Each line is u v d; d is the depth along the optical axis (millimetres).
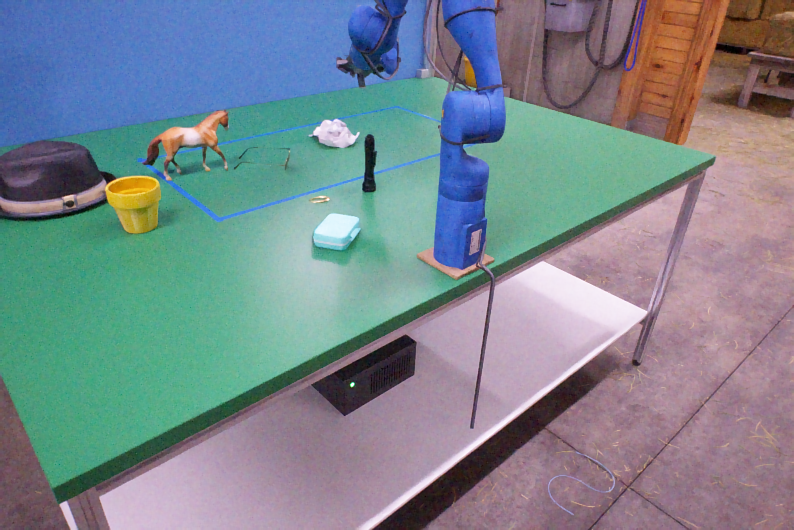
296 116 1962
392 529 1570
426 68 2552
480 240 1107
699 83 4367
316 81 2208
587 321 2065
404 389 1722
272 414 1612
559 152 1753
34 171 1222
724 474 1780
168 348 884
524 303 2148
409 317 1011
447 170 1024
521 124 1992
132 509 1337
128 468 725
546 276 2324
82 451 708
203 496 1375
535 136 1881
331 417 1612
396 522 1589
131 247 1146
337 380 1576
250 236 1206
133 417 760
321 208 1339
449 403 1679
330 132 1754
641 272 2834
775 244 3160
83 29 1614
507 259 1168
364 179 1425
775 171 4177
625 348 2305
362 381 1606
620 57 4644
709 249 3076
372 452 1511
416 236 1238
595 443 1867
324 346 903
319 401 1664
